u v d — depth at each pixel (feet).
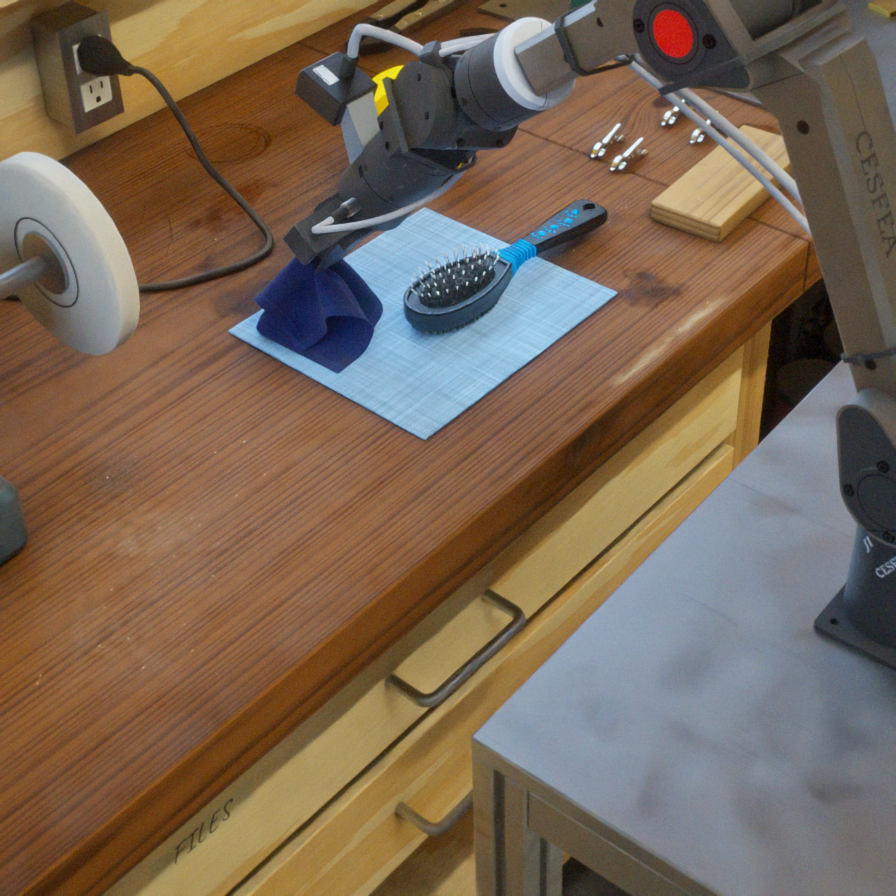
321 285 4.037
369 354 4.129
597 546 4.392
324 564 3.525
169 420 3.952
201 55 5.317
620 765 2.922
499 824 3.117
